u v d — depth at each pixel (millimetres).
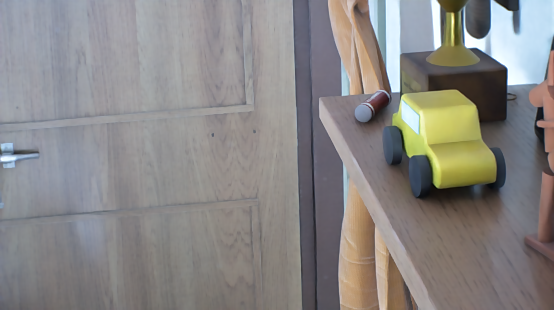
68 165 2755
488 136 905
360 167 849
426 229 737
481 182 777
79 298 2867
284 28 2737
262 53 2748
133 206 2814
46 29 2645
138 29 2681
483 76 924
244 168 2830
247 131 2802
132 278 2873
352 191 1537
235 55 2738
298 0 2763
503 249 704
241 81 2761
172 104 2751
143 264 2866
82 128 2733
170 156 2790
